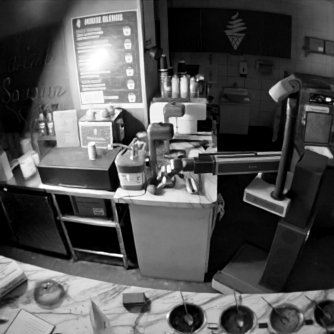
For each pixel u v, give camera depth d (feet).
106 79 7.444
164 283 7.575
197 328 3.588
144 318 3.660
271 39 12.235
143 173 6.280
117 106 7.825
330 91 7.442
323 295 3.598
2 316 3.430
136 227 6.741
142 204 6.243
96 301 3.915
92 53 7.090
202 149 8.032
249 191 5.127
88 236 9.311
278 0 11.916
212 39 12.806
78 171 6.437
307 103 7.826
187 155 7.767
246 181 11.768
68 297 3.949
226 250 8.545
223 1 12.564
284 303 3.640
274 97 3.763
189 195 6.222
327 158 4.749
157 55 7.047
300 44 12.957
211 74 14.824
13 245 8.775
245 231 9.214
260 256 7.102
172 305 3.854
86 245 8.937
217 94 15.389
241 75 14.246
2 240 8.952
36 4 6.429
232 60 14.227
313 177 4.432
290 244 5.233
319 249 8.059
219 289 6.962
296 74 8.591
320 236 8.562
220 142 14.992
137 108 7.794
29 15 6.625
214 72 14.741
